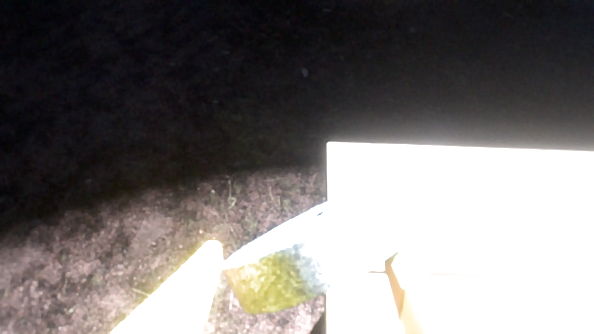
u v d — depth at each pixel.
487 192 0.357
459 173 0.370
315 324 1.008
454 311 0.102
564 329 0.283
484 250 0.321
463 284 0.303
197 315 0.115
